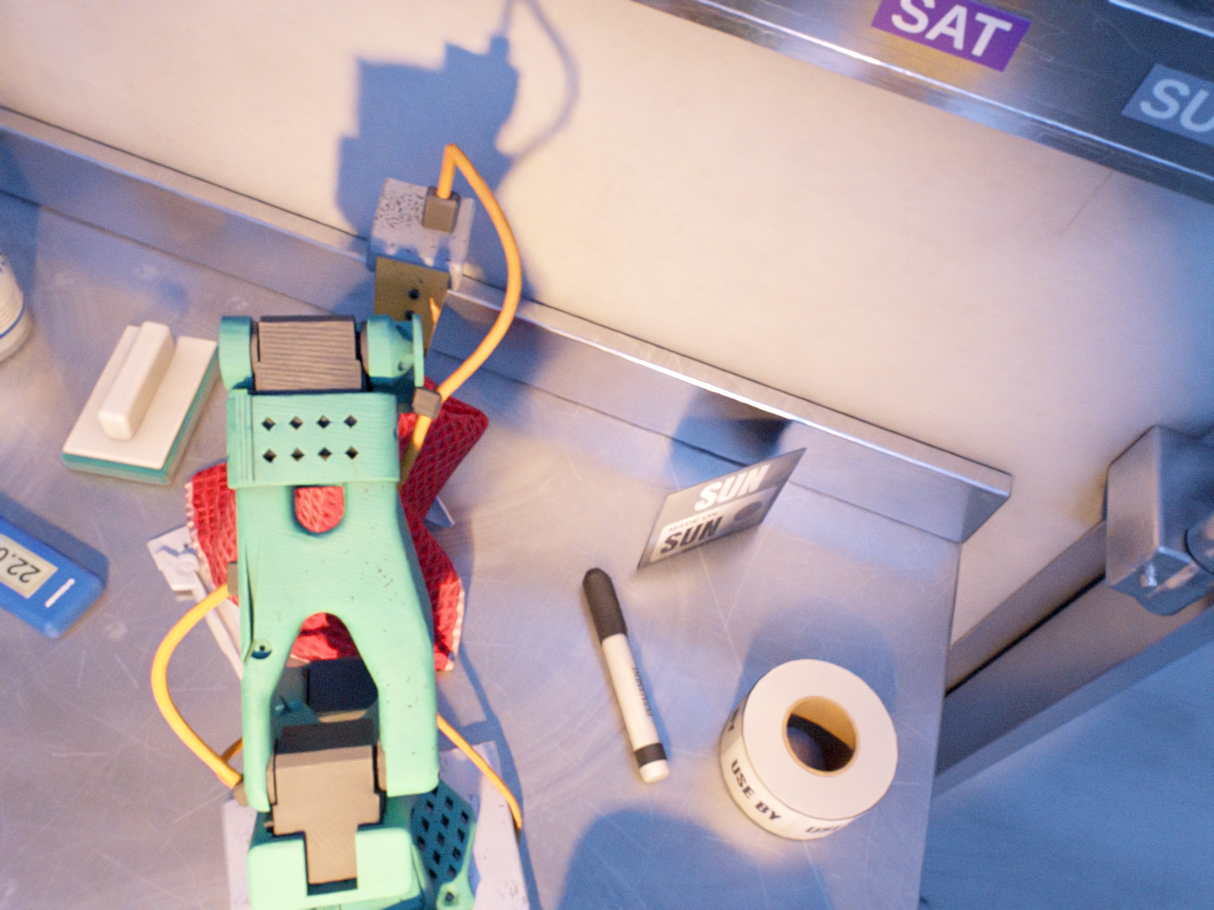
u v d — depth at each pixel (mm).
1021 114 420
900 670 629
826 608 645
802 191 527
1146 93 396
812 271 568
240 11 550
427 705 309
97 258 702
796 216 541
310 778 298
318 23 540
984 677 816
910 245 532
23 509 587
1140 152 418
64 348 655
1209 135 401
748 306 605
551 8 488
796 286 580
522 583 617
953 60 411
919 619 653
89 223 719
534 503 651
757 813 547
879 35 413
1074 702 672
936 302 557
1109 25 381
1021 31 392
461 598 566
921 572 674
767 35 460
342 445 300
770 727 538
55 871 485
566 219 596
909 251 535
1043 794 802
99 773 514
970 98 422
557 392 699
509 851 510
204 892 492
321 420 302
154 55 596
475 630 594
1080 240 497
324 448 302
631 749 570
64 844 493
